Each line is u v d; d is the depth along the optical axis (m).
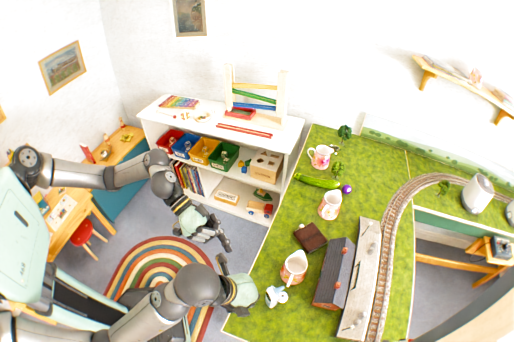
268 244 0.788
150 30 1.302
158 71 1.543
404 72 0.932
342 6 0.847
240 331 0.560
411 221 0.831
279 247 0.779
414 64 0.877
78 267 1.373
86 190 1.357
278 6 0.964
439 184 0.884
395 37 0.837
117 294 1.278
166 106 1.450
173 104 1.456
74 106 1.430
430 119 1.016
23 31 0.686
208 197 1.878
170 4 1.103
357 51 0.976
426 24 0.710
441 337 0.176
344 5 0.839
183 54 1.367
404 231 0.798
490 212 0.805
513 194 0.875
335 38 0.978
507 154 0.819
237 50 1.227
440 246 1.539
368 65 1.000
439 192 0.910
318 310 0.606
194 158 1.563
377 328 0.531
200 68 1.403
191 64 1.404
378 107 1.129
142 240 1.652
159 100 1.575
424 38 0.763
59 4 0.867
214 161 1.488
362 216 0.866
